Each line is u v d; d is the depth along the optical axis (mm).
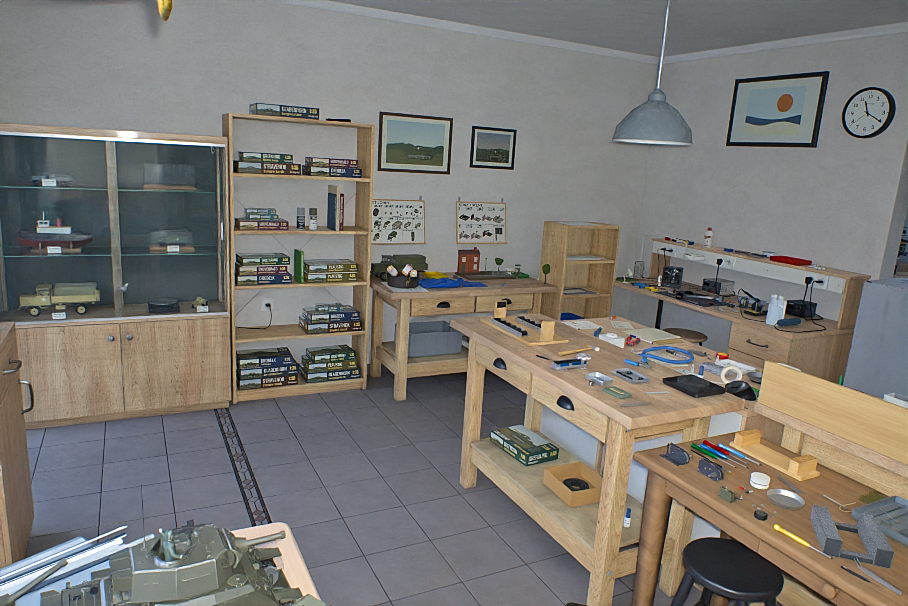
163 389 3774
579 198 5325
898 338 3578
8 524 2134
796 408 2103
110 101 3676
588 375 2355
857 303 3914
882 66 3783
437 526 2870
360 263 4412
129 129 3752
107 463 3233
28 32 3431
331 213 4185
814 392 2043
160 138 3466
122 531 2680
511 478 2828
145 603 1045
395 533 2796
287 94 4105
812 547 1533
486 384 4736
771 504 1738
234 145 4032
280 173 3912
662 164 5399
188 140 3531
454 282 4352
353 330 4364
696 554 2006
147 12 3658
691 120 5098
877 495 1796
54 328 3445
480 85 4694
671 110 2504
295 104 4141
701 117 5008
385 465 3404
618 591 2501
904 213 3834
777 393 2164
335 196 4103
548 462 2993
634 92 5332
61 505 2837
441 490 3184
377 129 4423
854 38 3920
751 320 3970
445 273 4867
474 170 4830
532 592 2465
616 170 5432
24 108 3500
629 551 2358
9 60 3422
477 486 3245
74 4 3494
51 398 3515
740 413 2302
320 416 3979
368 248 4257
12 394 2331
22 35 3422
